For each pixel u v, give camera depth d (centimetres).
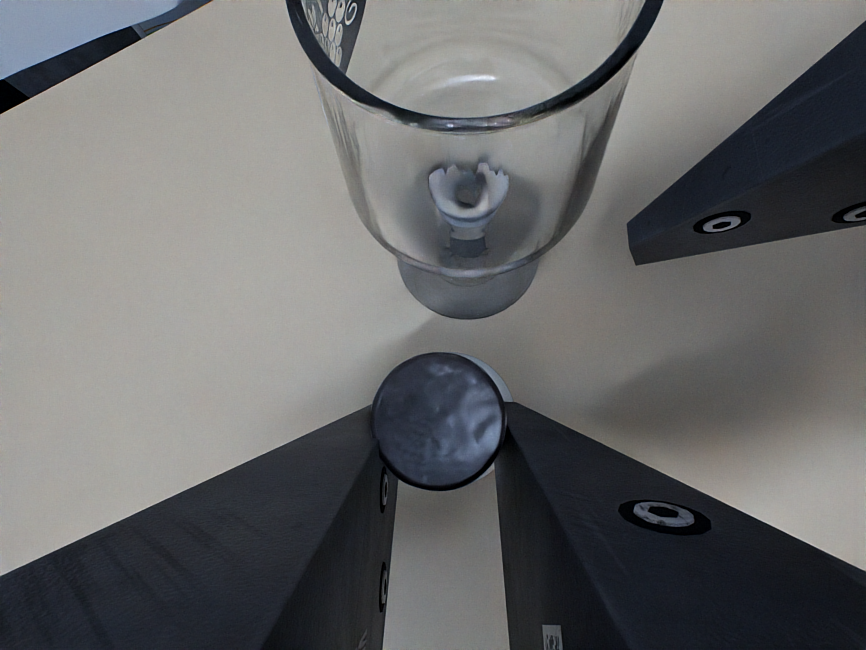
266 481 6.0
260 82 23.6
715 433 19.6
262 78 23.6
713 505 5.3
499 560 19.5
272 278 22.0
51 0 22.3
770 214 8.1
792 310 20.0
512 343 20.7
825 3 21.9
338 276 21.8
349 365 21.2
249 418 21.2
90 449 21.5
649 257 9.9
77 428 21.7
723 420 19.6
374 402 8.2
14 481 21.6
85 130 23.9
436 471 7.9
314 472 6.3
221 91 23.7
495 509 19.8
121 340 22.2
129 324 22.3
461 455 7.9
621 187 21.4
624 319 20.5
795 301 20.1
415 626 19.4
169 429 21.4
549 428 8.9
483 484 20.0
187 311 22.1
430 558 19.7
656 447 19.7
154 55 24.2
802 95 6.7
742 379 19.8
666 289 20.6
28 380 22.2
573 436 8.3
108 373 22.0
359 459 6.9
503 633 19.1
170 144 23.4
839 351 19.7
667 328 20.3
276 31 23.9
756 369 19.8
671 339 20.2
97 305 22.5
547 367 20.5
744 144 7.4
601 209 21.3
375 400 8.2
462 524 19.8
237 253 22.4
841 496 18.9
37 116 24.2
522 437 8.2
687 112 21.6
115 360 22.1
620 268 20.9
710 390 19.8
